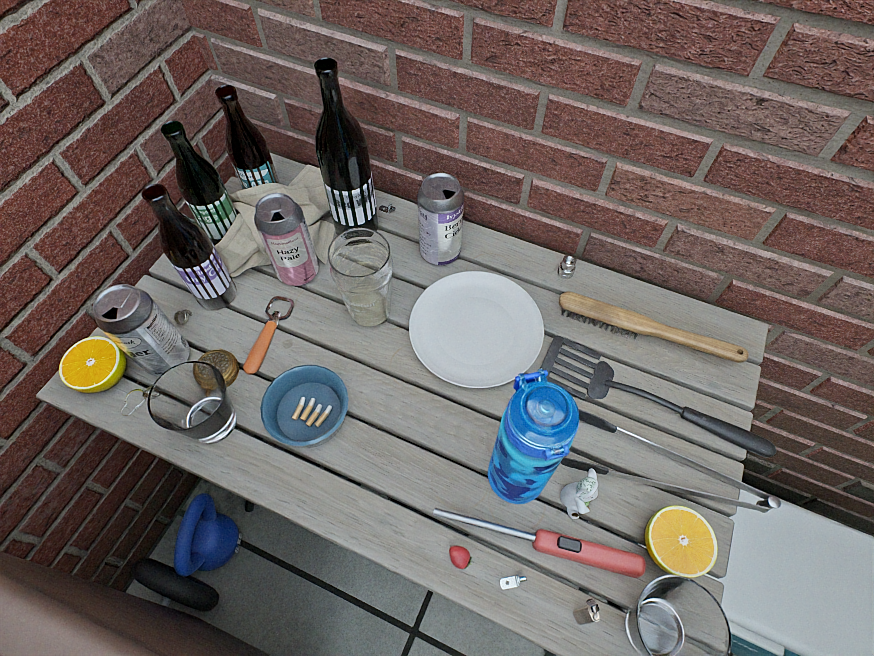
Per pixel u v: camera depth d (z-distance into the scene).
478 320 0.845
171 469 1.313
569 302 0.828
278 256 0.806
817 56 0.576
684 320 0.855
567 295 0.834
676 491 0.721
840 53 0.566
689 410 0.762
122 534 1.231
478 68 0.753
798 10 0.556
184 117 0.962
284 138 1.038
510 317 0.849
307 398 0.777
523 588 0.666
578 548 0.652
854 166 0.650
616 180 0.799
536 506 0.713
